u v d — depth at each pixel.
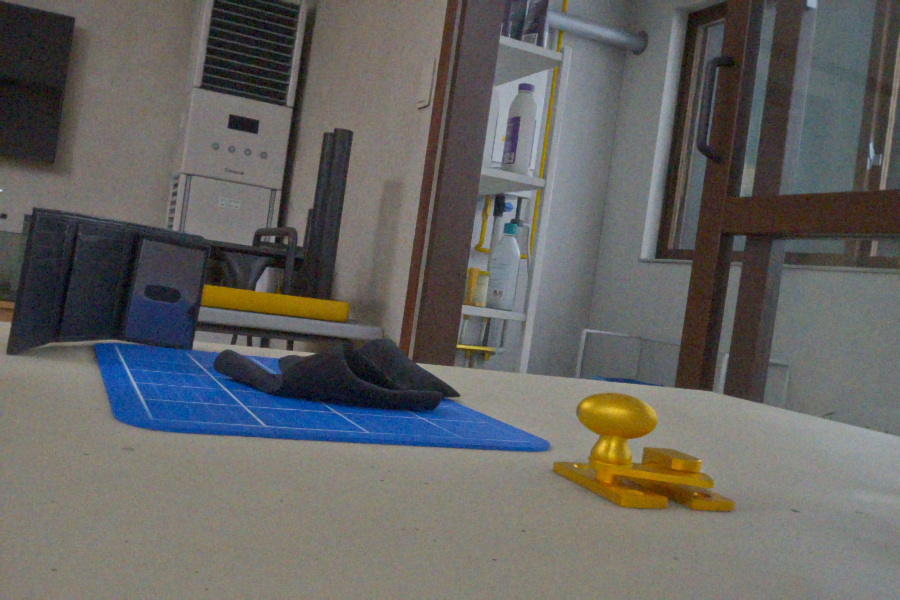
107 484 0.262
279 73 3.199
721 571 0.261
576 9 4.112
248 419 0.394
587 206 4.221
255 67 3.152
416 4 2.265
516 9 2.396
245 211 3.167
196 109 3.065
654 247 3.979
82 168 3.238
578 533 0.284
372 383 0.515
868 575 0.277
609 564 0.253
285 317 1.967
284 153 3.213
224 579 0.198
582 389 0.792
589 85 4.175
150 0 3.294
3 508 0.224
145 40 3.299
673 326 3.684
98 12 3.218
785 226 1.058
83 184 3.244
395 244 2.189
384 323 2.192
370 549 0.237
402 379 0.542
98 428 0.339
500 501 0.314
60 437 0.314
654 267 3.849
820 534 0.328
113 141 3.278
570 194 4.174
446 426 0.455
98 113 3.247
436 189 2.017
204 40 3.058
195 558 0.209
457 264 2.028
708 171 1.197
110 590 0.182
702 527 0.315
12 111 3.049
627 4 4.235
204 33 3.056
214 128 3.097
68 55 3.115
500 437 0.444
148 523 0.231
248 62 3.195
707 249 1.180
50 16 3.077
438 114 2.015
